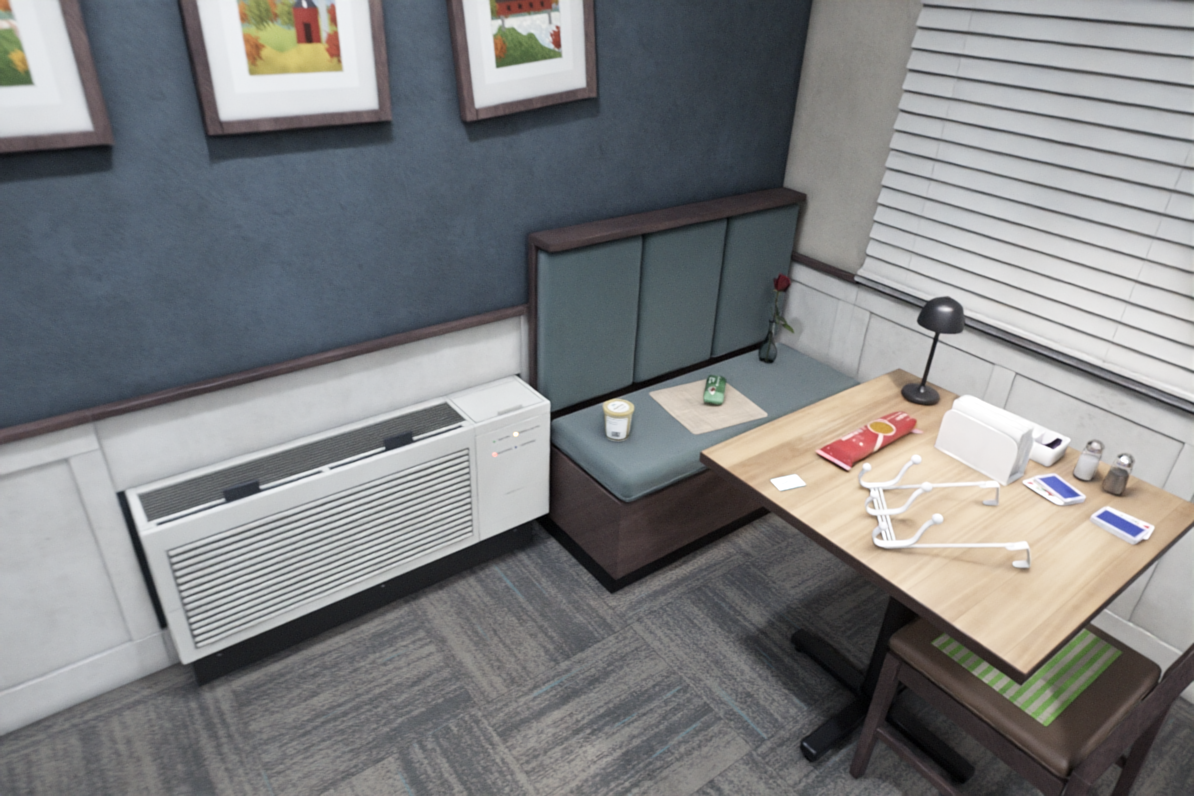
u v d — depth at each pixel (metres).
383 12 1.736
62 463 1.725
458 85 1.900
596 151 2.243
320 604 2.079
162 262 1.679
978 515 1.596
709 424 2.391
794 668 2.179
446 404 2.249
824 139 2.608
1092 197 1.970
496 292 2.240
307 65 1.665
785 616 2.350
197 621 1.874
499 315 2.244
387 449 2.023
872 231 2.496
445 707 2.019
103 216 1.578
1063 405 2.205
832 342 2.795
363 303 2.004
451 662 2.146
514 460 2.288
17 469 1.667
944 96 2.205
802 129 2.668
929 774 1.698
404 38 1.787
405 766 1.870
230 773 1.836
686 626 2.298
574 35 2.017
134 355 1.724
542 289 2.202
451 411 2.210
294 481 1.896
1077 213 1.995
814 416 1.913
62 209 1.531
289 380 1.966
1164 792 1.897
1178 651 2.129
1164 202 1.842
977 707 1.540
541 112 2.082
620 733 1.975
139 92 1.526
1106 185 1.932
